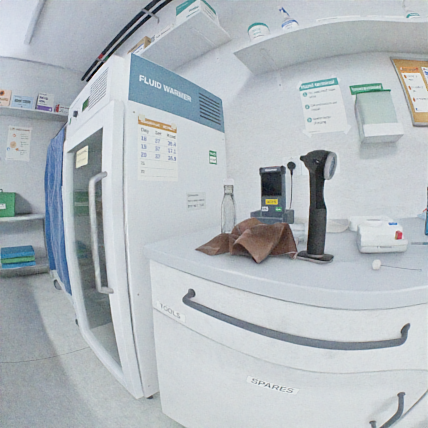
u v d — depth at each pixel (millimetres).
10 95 1639
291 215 494
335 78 579
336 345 132
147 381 546
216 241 417
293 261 286
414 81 242
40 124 2108
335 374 128
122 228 543
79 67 2342
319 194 271
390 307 96
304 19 616
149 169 613
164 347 424
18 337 827
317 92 652
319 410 96
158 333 441
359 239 269
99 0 1251
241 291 285
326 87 618
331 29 411
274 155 821
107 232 546
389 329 87
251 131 902
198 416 313
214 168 864
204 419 295
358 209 548
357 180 554
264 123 851
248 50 668
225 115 1008
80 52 2017
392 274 133
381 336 94
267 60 710
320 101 648
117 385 658
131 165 569
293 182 758
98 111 633
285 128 777
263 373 228
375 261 172
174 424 401
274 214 515
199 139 798
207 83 1089
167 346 415
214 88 1054
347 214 582
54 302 1431
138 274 568
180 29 874
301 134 725
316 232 269
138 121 588
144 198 598
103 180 564
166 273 418
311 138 694
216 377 299
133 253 561
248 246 286
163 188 653
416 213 324
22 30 1319
